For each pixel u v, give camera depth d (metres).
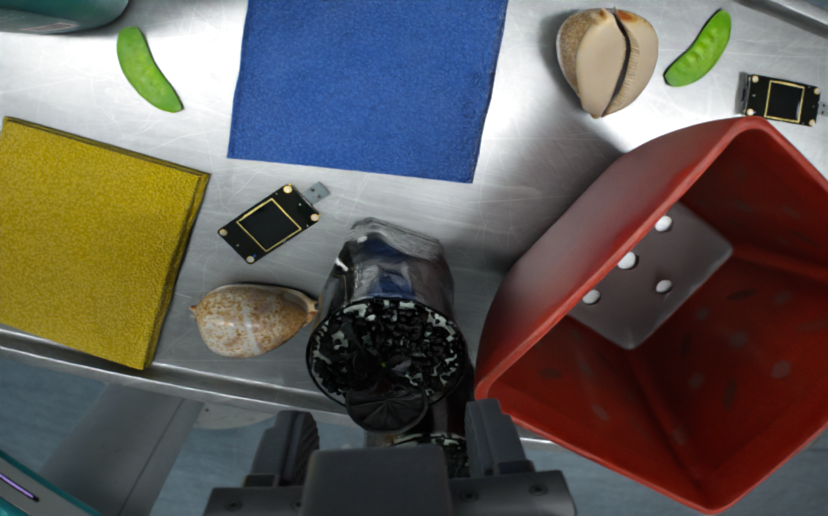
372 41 0.349
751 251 0.405
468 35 0.350
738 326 0.385
